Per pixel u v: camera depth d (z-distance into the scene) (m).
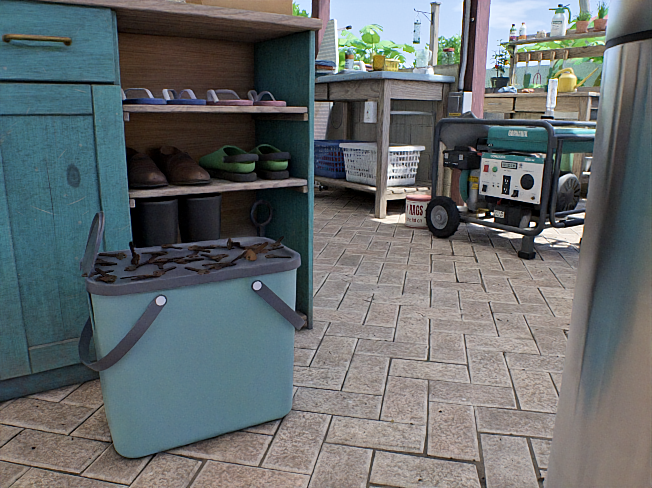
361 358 1.366
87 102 1.069
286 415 1.106
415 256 2.362
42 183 1.061
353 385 1.229
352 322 1.610
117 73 1.106
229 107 1.268
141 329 0.863
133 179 1.233
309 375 1.273
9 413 1.082
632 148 0.525
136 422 0.919
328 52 4.279
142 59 1.432
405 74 3.024
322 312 1.680
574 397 0.636
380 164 3.123
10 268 1.054
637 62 0.512
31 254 1.077
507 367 1.333
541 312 1.699
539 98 4.094
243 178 1.358
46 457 0.946
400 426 1.066
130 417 0.913
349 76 3.185
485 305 1.759
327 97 3.491
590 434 0.602
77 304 1.151
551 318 1.647
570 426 0.644
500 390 1.210
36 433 1.017
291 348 1.054
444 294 1.862
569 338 0.672
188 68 1.507
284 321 1.019
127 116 1.140
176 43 1.473
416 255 2.379
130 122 1.451
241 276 0.941
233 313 0.959
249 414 1.034
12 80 1.002
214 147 1.603
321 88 3.526
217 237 1.345
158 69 1.462
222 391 0.990
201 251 1.082
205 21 1.222
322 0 4.424
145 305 0.874
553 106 3.791
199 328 0.933
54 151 1.061
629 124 0.528
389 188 3.301
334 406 1.139
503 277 2.077
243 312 0.969
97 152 1.101
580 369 0.623
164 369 0.920
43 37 0.968
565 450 0.655
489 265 2.230
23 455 0.949
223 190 1.306
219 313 0.945
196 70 1.521
